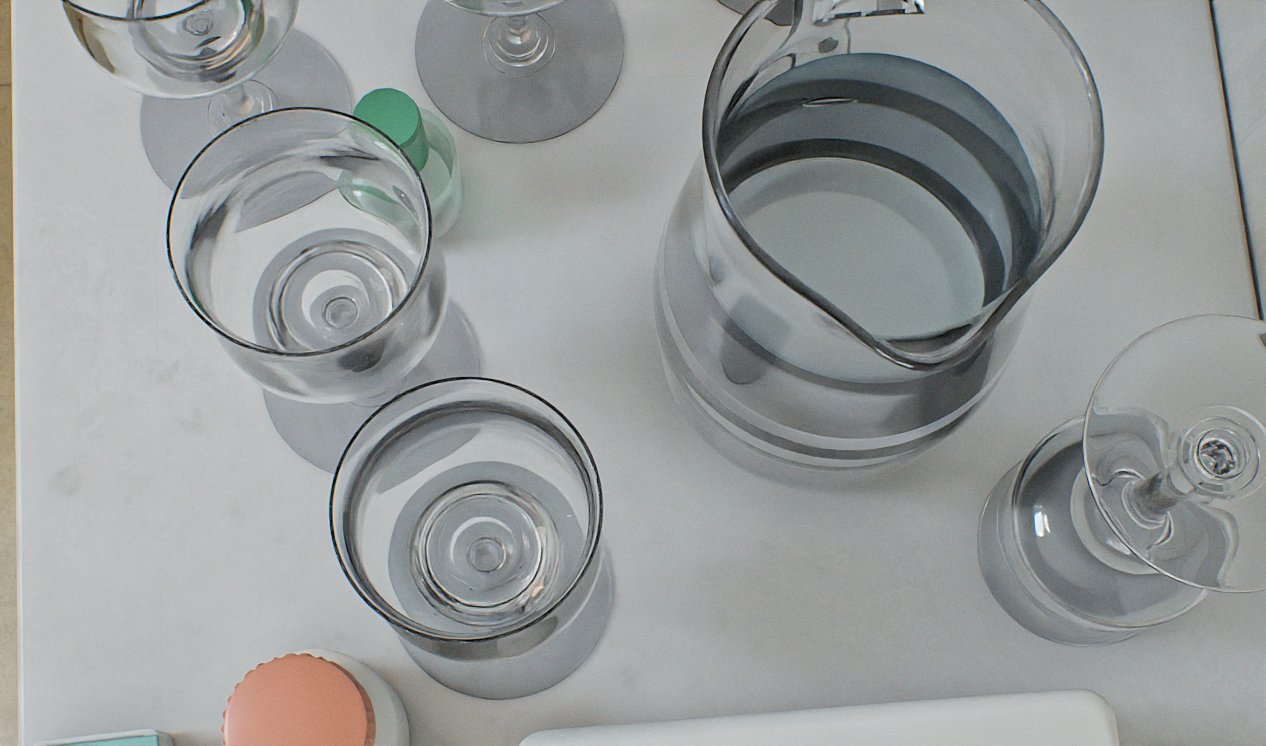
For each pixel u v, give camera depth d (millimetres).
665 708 668
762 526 683
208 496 684
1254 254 710
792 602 677
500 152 713
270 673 592
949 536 683
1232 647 675
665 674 671
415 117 632
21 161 711
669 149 714
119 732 643
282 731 589
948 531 683
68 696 667
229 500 683
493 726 667
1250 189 709
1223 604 678
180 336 697
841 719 569
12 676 1421
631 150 714
